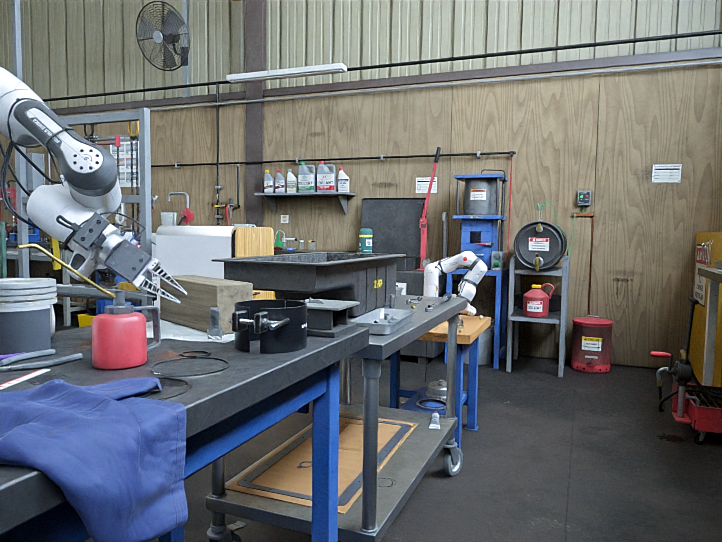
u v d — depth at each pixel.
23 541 0.579
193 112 6.050
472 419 3.074
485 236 4.519
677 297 4.441
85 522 0.563
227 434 0.909
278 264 1.585
